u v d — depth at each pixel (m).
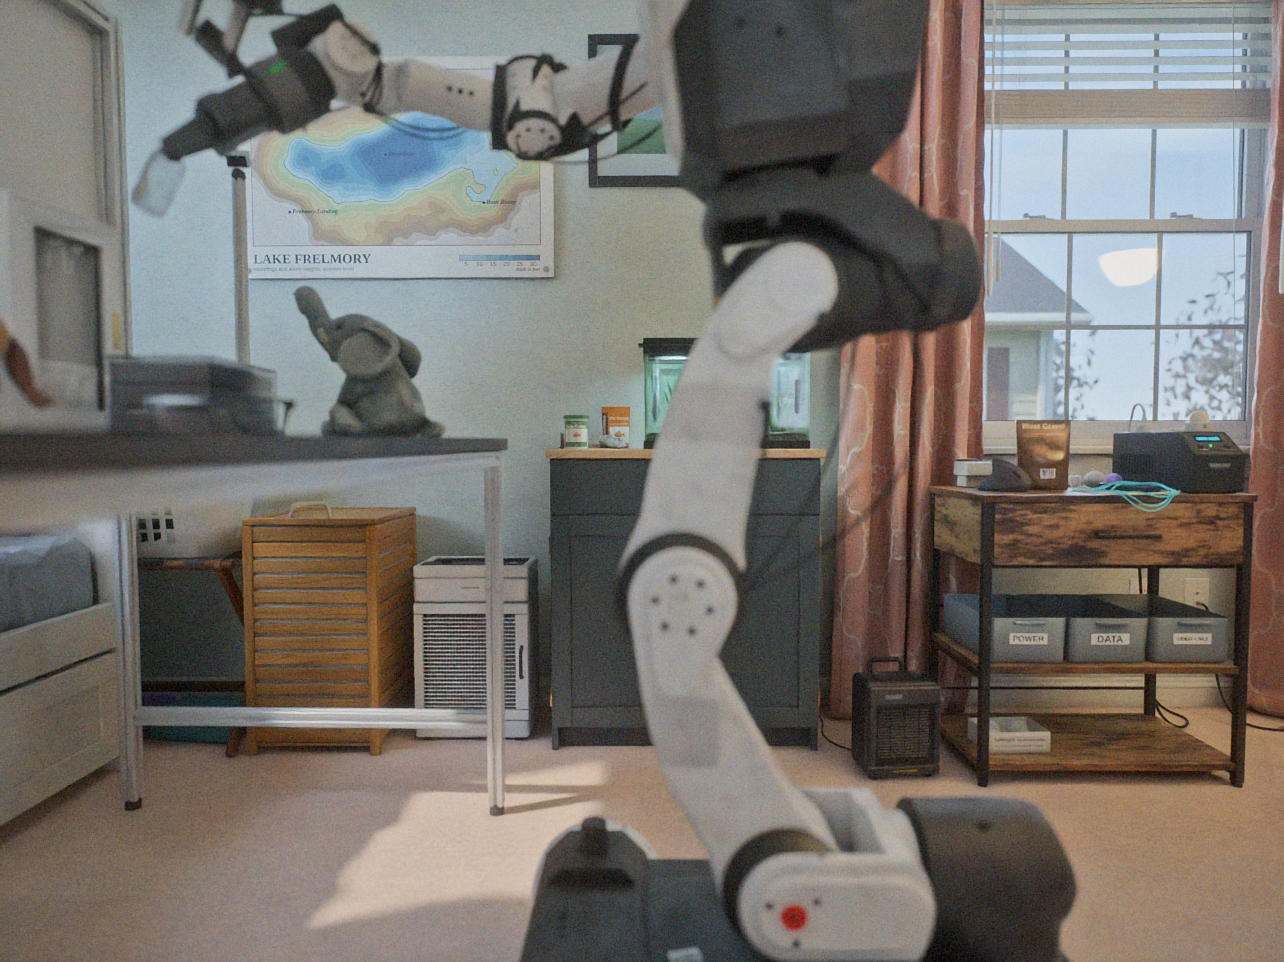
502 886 1.406
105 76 1.626
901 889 0.838
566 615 1.989
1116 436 2.059
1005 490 1.864
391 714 1.666
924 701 1.832
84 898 1.372
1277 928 1.281
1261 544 2.266
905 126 0.826
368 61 1.028
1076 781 1.834
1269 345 2.243
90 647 1.797
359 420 1.353
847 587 2.202
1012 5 2.312
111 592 1.886
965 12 2.132
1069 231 2.392
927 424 2.160
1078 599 2.086
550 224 2.287
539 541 2.354
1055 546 1.775
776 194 0.842
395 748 2.040
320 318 1.410
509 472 2.346
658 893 1.082
